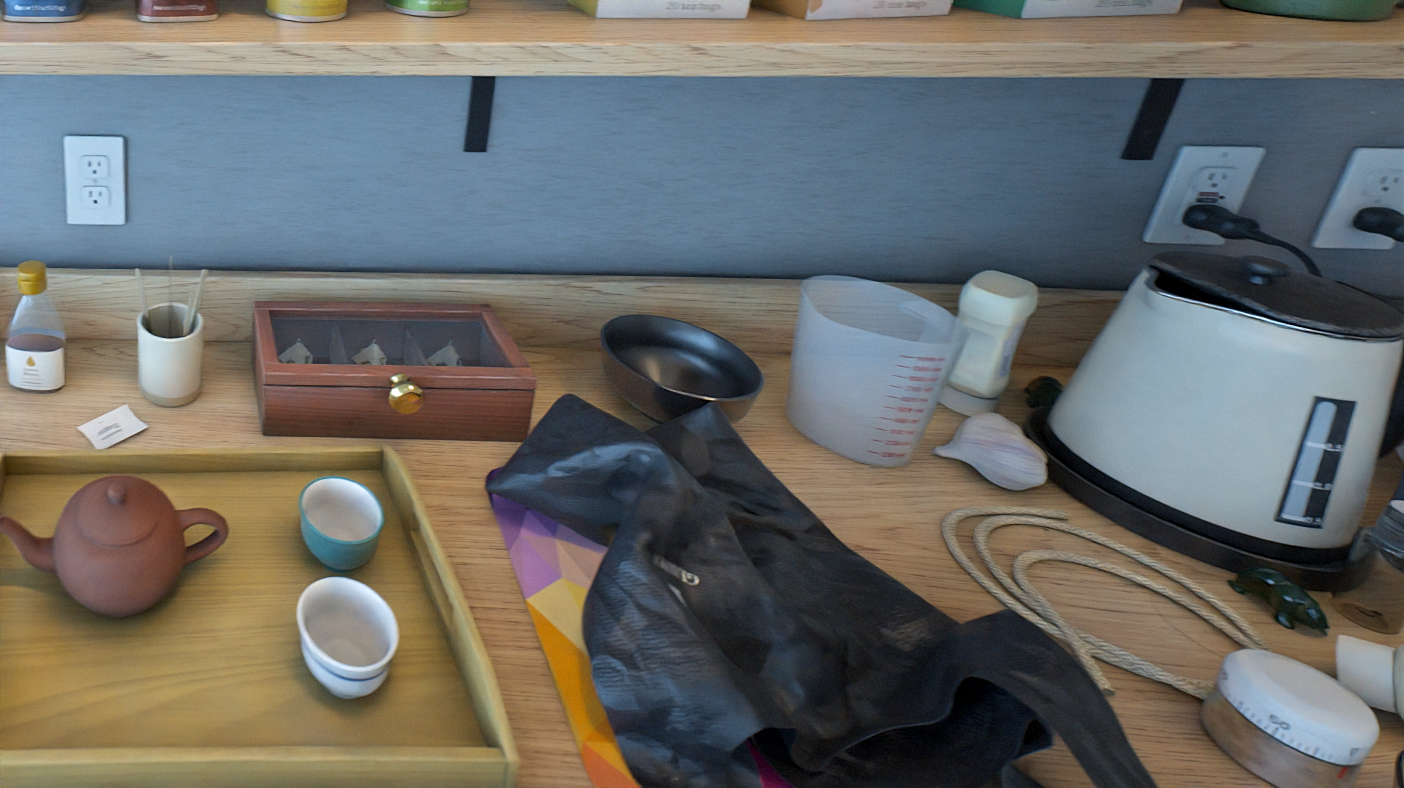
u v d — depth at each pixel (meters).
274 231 0.979
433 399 0.815
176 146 0.952
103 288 0.975
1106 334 0.772
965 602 0.670
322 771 0.530
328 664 0.561
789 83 0.896
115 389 0.910
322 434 0.834
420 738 0.560
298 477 0.777
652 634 0.564
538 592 0.666
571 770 0.550
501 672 0.608
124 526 0.632
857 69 0.667
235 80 0.925
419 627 0.633
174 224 0.982
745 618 0.597
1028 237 0.935
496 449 0.817
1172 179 0.903
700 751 0.539
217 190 0.966
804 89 0.897
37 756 0.530
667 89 0.904
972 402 0.861
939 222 0.935
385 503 0.746
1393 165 0.888
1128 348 0.746
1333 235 0.912
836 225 0.942
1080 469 0.775
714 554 0.619
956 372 0.854
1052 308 0.923
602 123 0.920
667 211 0.947
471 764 0.528
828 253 0.953
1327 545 0.690
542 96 0.914
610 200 0.947
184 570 0.682
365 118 0.931
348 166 0.950
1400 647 0.591
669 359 0.905
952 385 0.866
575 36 0.690
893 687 0.602
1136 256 0.936
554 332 0.964
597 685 0.559
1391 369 0.662
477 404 0.814
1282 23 0.697
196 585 0.669
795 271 0.962
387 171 0.949
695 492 0.634
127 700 0.584
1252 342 0.685
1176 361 0.717
